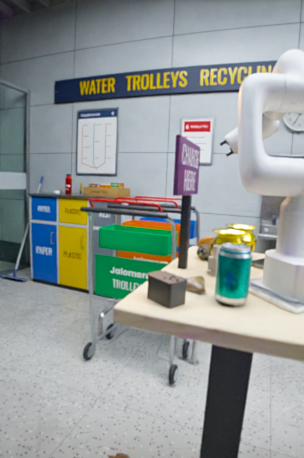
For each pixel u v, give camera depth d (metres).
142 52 2.991
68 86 3.310
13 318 2.419
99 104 3.245
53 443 1.248
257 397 1.608
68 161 3.486
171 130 2.999
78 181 3.471
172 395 1.612
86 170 3.392
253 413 1.485
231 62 2.702
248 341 0.458
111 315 2.601
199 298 0.596
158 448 1.257
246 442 1.299
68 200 2.990
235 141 0.886
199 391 1.653
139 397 1.585
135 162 3.185
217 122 2.827
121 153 3.229
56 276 3.171
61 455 1.191
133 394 1.607
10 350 1.951
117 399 1.560
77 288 3.115
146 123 3.082
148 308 0.537
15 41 3.546
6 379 1.653
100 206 2.866
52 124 3.501
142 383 1.706
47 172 3.616
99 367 1.839
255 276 0.757
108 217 2.850
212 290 0.644
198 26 2.758
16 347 1.994
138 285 1.706
